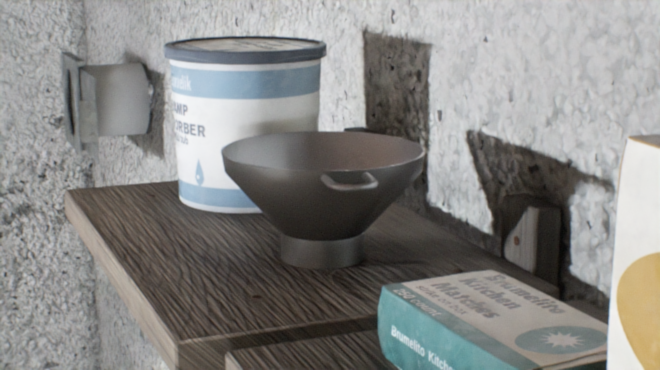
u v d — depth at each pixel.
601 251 0.635
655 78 0.571
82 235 0.806
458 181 0.790
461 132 0.778
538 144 0.682
